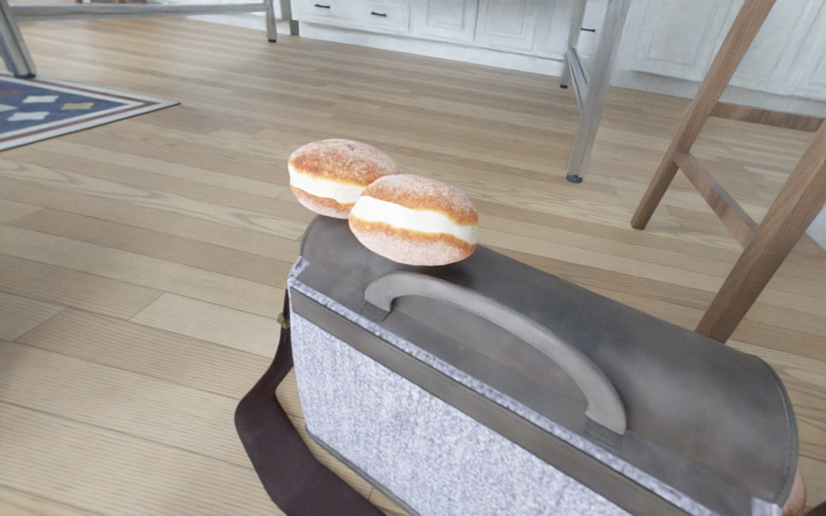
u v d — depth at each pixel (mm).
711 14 2092
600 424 229
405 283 261
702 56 2178
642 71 2278
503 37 2346
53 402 424
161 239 671
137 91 1318
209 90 1417
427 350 268
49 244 632
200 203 779
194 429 413
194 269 617
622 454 220
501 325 234
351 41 2635
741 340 619
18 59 1250
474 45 2419
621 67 2307
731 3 2053
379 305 285
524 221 864
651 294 693
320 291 304
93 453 387
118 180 819
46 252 616
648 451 221
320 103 1430
